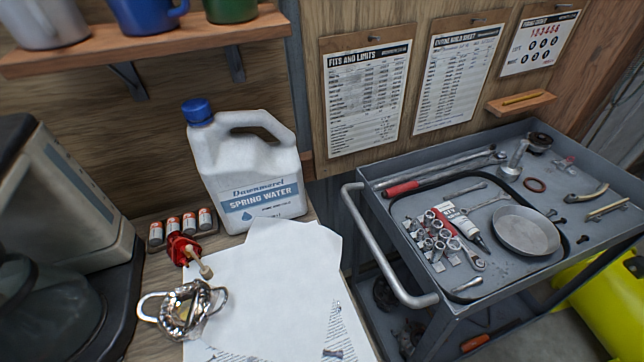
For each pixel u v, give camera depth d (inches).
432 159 37.17
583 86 34.17
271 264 23.08
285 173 22.36
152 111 21.57
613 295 42.14
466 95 32.34
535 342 49.87
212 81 21.78
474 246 28.26
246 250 24.08
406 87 28.44
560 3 28.87
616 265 43.72
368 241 25.89
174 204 27.78
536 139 36.70
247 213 23.66
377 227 49.13
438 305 23.25
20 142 14.30
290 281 21.99
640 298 40.37
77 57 13.87
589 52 32.70
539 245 27.48
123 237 21.38
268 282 21.98
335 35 22.59
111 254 20.52
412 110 31.30
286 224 25.77
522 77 34.55
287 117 26.22
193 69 20.76
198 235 24.75
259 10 18.54
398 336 44.44
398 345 45.94
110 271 21.26
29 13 13.00
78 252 19.37
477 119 36.56
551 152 38.28
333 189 39.26
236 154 20.66
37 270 15.52
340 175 36.95
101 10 16.90
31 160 14.87
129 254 21.57
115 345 17.86
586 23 32.23
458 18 25.62
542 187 33.73
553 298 44.62
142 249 23.79
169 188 26.42
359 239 43.67
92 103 19.79
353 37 23.15
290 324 19.73
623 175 31.64
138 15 14.47
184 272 22.80
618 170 31.95
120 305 19.40
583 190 33.21
